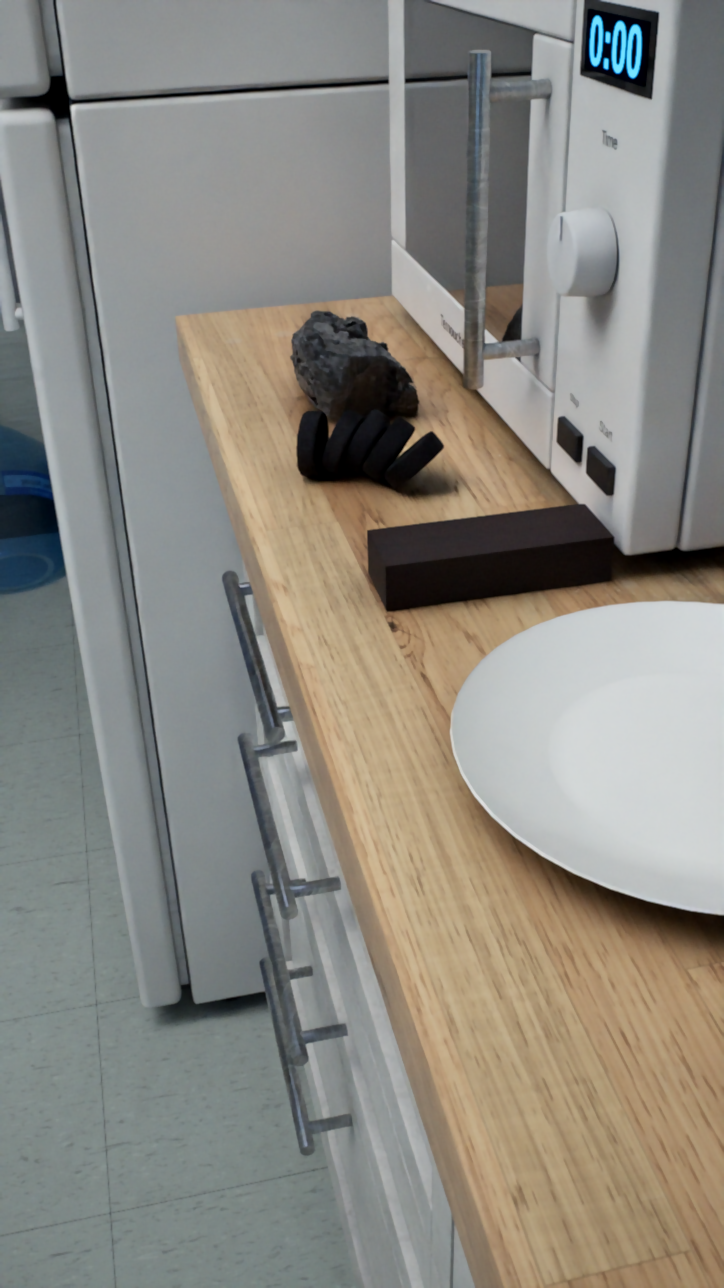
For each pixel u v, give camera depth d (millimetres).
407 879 461
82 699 2197
